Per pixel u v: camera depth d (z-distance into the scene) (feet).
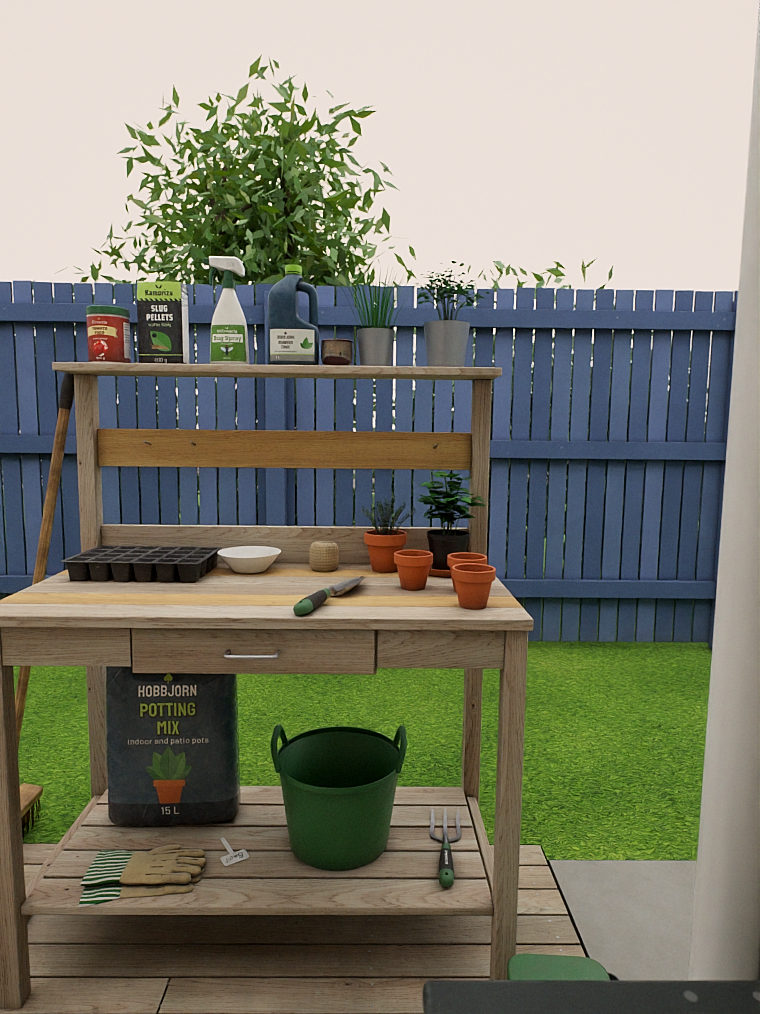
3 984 4.487
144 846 5.150
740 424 2.461
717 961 2.652
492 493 11.927
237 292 11.469
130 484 11.835
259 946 5.084
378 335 5.307
